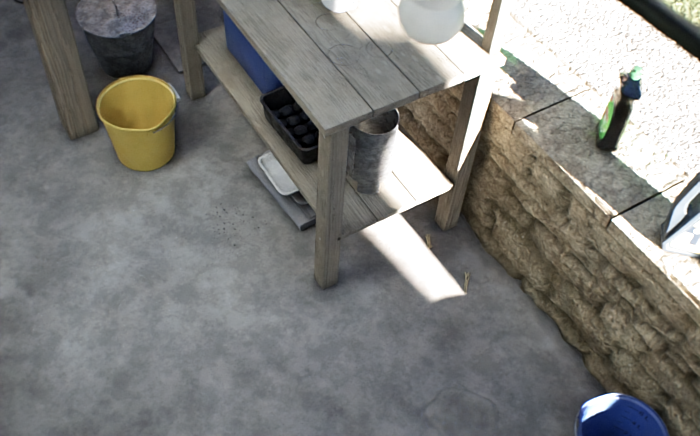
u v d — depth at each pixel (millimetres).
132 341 2482
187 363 2448
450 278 2695
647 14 352
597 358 2459
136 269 2644
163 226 2758
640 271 2099
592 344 2432
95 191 2837
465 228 2828
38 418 2311
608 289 2272
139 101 2926
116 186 2856
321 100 2058
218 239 2737
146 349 2469
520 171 2397
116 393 2374
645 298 2162
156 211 2797
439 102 2682
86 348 2457
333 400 2399
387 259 2728
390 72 2138
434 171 2629
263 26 2226
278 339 2516
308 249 2734
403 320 2584
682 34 341
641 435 2258
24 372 2396
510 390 2452
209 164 2944
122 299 2572
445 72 2151
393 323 2574
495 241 2727
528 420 2395
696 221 1949
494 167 2543
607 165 2227
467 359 2510
